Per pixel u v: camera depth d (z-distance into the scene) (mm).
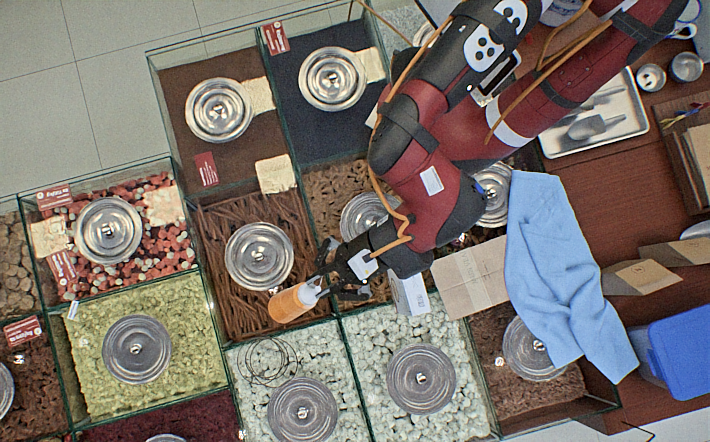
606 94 1381
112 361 1367
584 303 1320
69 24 2392
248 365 1361
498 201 1408
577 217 1396
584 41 748
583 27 1443
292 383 1358
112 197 1401
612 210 1398
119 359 1374
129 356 1373
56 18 2394
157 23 2391
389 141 689
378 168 708
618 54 753
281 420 1360
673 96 1425
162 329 1371
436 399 1362
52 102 2359
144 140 2343
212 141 1414
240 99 1434
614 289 1301
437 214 726
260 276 1393
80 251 1388
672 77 1412
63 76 2370
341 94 1436
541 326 1372
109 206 1408
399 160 692
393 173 704
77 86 2366
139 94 2362
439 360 1368
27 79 2369
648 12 702
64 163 2335
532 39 1440
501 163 1407
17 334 1371
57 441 1400
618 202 1400
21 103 2359
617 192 1402
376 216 1404
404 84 1050
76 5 2399
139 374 1369
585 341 1338
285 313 1010
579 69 801
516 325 1370
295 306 964
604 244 1390
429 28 1444
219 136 1417
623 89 1376
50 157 2337
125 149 2340
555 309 1336
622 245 1390
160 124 2349
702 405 1353
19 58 2378
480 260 1384
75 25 2391
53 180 2328
